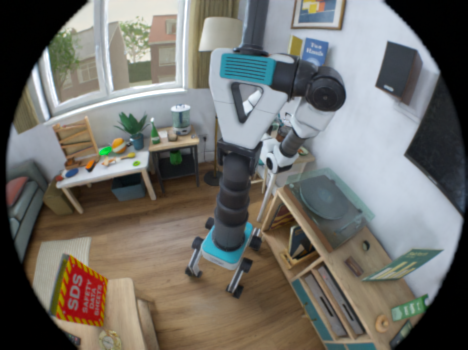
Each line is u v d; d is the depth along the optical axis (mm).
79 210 1205
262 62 314
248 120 437
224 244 828
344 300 528
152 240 1218
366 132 704
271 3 979
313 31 773
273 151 667
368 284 504
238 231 746
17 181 694
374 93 588
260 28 272
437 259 328
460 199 230
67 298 276
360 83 644
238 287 948
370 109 641
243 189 605
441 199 344
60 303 234
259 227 1444
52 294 239
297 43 829
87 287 407
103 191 1514
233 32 826
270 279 1087
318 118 384
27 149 866
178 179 1802
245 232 947
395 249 579
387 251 628
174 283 989
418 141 399
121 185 1588
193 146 1409
